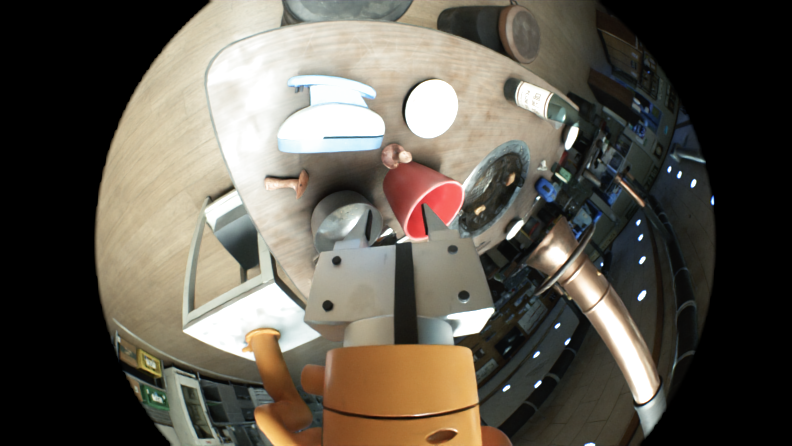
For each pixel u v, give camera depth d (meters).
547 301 6.388
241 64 0.084
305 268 0.348
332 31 0.111
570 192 5.472
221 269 0.883
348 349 0.068
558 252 0.389
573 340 2.026
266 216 0.232
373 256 0.121
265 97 0.131
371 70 0.172
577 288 0.360
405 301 0.087
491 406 2.798
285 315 0.466
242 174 0.173
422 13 0.487
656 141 1.474
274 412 0.263
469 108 0.287
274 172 0.200
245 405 1.767
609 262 3.039
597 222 4.764
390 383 0.055
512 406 2.225
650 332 0.680
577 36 0.686
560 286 0.456
